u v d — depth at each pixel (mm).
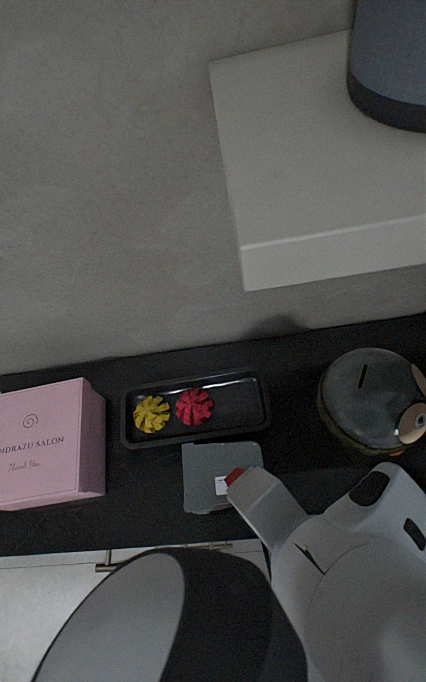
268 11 238
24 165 323
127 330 595
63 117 289
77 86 270
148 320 573
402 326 590
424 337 574
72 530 520
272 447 530
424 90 159
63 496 471
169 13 236
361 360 450
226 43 253
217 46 254
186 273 477
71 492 455
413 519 221
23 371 704
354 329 603
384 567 173
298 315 593
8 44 243
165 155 326
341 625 161
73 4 227
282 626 108
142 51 253
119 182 347
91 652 99
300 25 247
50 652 115
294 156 186
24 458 490
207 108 292
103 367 654
